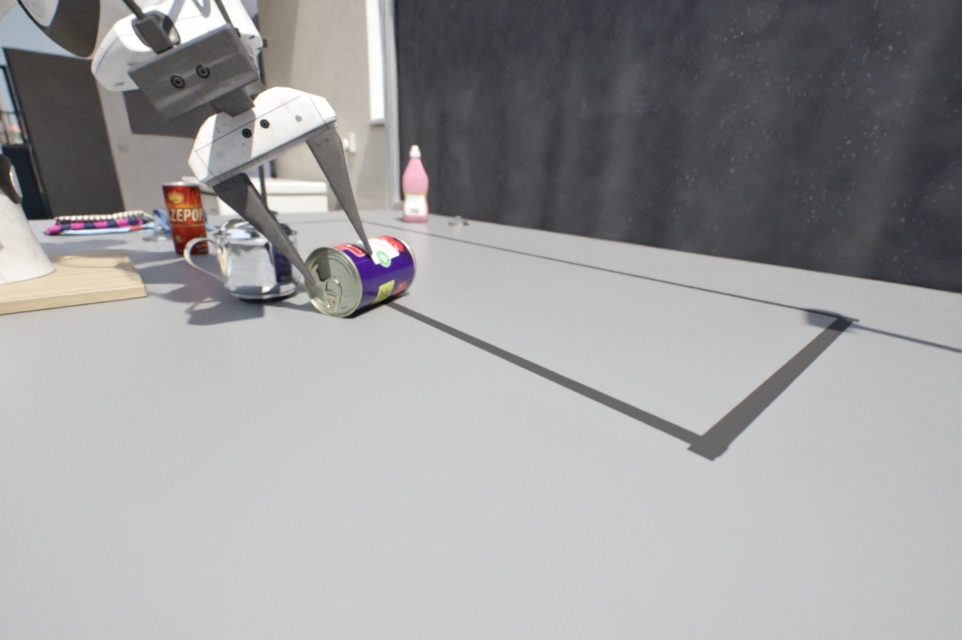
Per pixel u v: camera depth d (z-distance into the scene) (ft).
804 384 1.135
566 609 0.524
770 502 0.711
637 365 1.218
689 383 1.120
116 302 1.622
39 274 1.742
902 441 0.893
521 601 0.532
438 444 0.835
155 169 10.869
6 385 1.002
